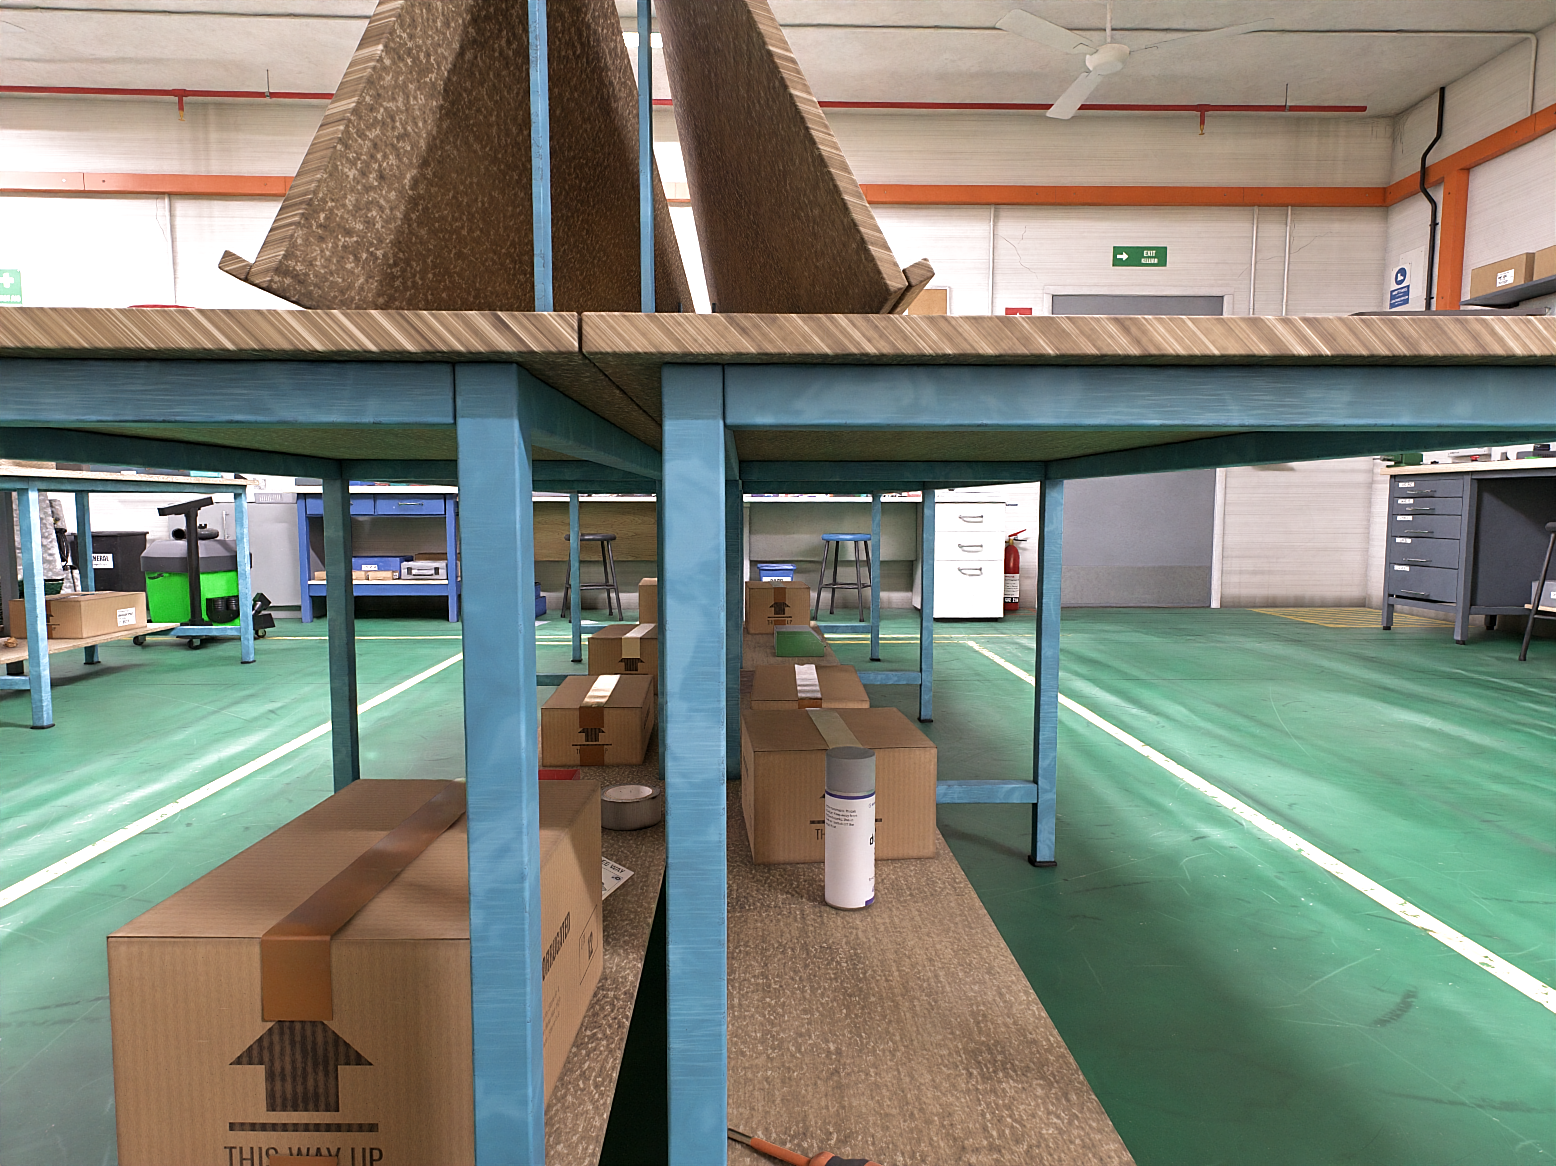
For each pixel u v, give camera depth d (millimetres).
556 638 4897
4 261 5981
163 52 5282
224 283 6030
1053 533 1765
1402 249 6073
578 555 4135
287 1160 672
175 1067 670
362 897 723
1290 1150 1024
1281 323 518
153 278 6015
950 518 5510
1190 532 6350
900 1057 891
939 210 6122
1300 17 4888
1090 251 6173
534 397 586
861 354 513
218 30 5032
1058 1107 819
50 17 4920
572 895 903
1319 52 5265
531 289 921
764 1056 892
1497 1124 1071
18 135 5921
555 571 6245
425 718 3067
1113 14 4845
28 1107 1099
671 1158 579
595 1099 829
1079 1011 1299
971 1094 836
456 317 504
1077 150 6116
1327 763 2547
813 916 1194
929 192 6038
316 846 835
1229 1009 1307
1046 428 562
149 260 6005
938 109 5990
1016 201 6058
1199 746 2722
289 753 2639
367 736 2831
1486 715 3135
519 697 553
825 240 605
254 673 3885
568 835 886
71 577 5525
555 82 733
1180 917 1595
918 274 519
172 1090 672
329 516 1723
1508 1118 1082
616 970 1056
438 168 625
